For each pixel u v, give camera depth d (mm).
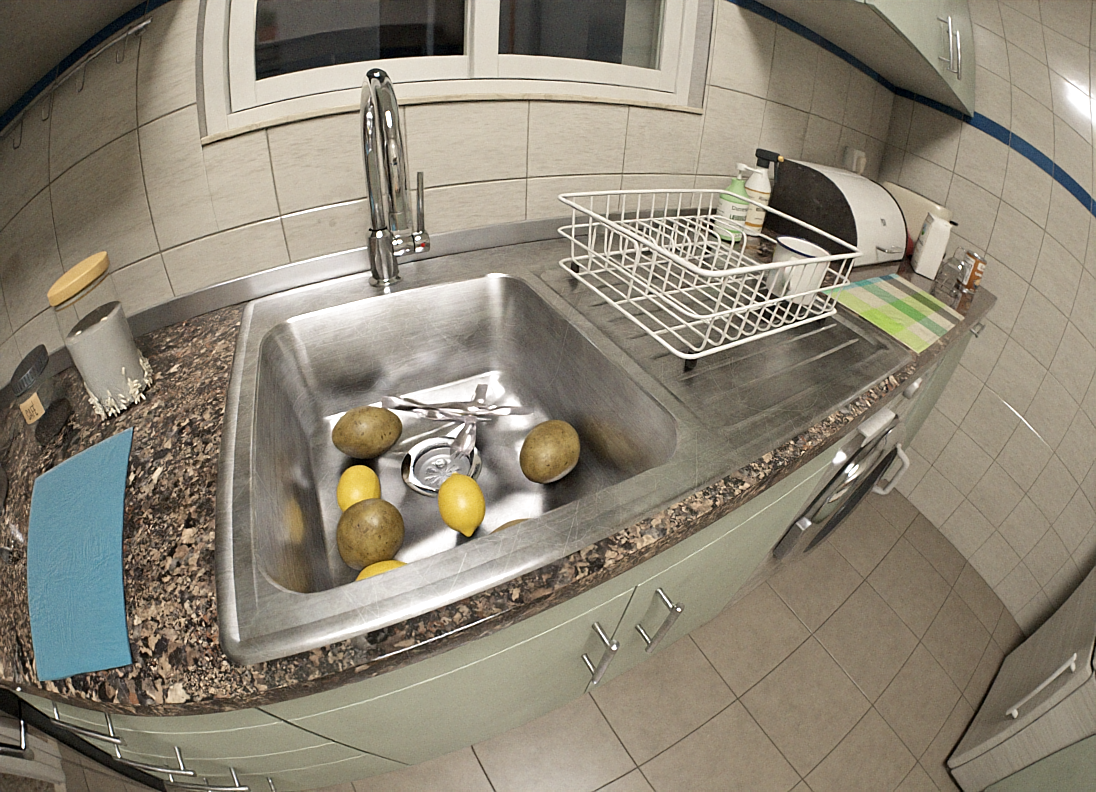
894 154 1107
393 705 365
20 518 196
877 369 495
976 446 1095
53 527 216
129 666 162
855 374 482
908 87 876
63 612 157
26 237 258
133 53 246
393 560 409
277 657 209
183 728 232
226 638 207
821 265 539
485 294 650
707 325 561
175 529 266
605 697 923
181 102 359
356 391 627
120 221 394
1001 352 949
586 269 620
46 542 198
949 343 593
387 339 610
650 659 1004
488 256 693
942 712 701
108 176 342
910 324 627
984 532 1067
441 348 662
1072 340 640
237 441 347
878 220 825
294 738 331
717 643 1032
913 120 976
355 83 541
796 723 822
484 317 671
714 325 563
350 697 311
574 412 576
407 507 511
